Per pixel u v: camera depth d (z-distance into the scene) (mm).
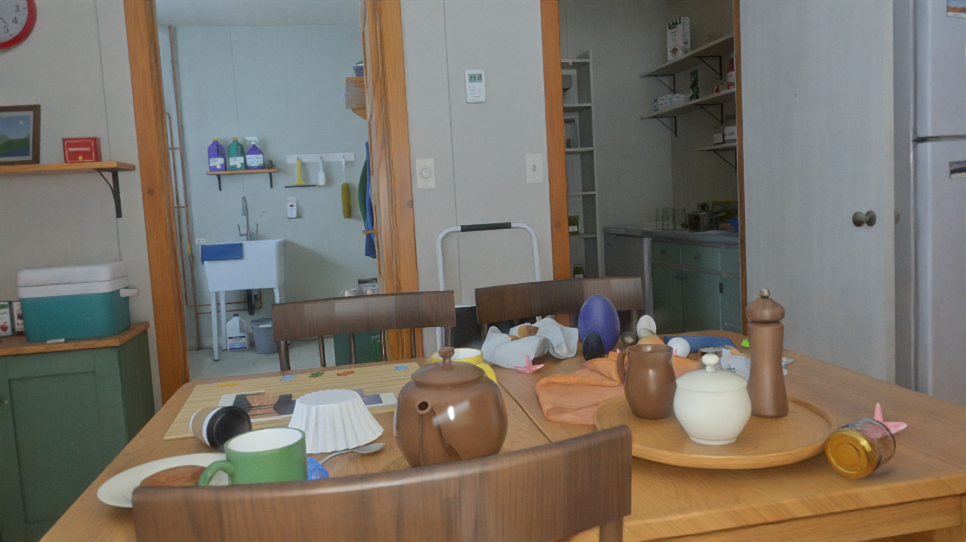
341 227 6076
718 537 869
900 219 2439
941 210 2323
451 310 1690
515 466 587
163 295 2627
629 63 5318
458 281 2843
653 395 974
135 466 1006
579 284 1789
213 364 5309
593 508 632
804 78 2595
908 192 2396
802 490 807
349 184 6062
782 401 967
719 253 3728
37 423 2261
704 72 4857
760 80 2866
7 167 2316
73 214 2565
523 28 2816
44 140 2530
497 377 1393
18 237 2538
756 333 967
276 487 553
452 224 2822
